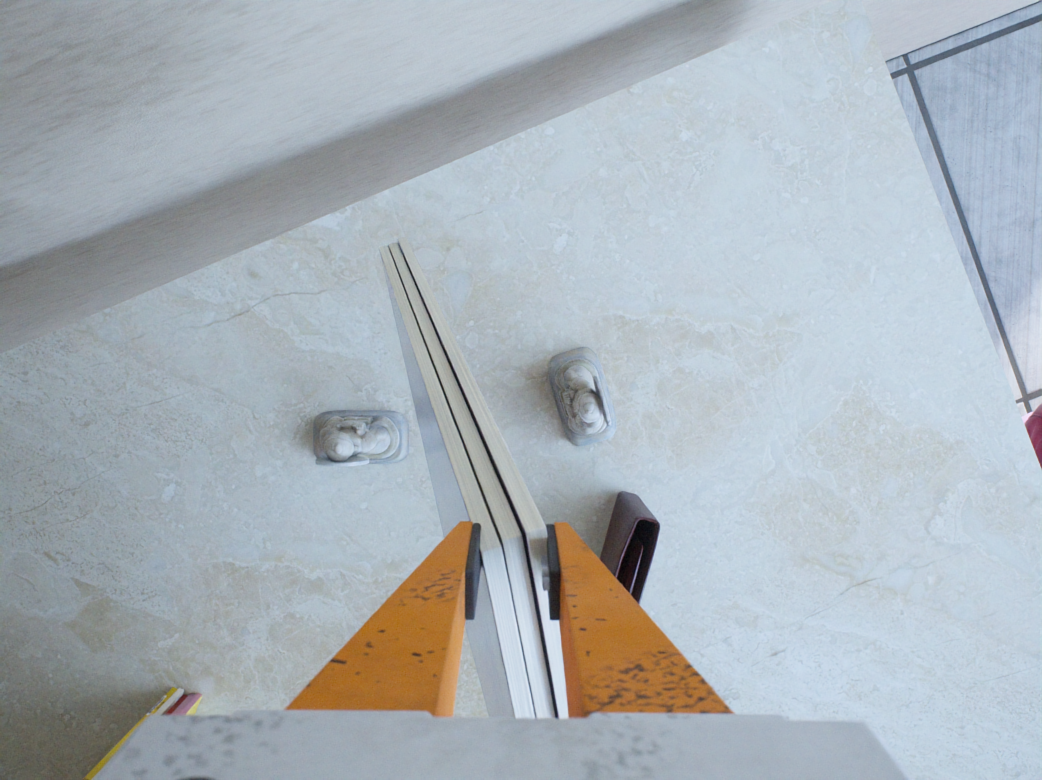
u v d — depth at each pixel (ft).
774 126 2.395
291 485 2.439
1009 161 5.097
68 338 2.406
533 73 2.581
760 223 2.411
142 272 3.155
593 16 2.281
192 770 0.263
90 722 2.474
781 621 2.483
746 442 2.449
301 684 2.476
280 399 2.424
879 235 2.417
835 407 2.446
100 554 2.445
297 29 1.686
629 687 0.400
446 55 2.146
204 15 1.494
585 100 3.164
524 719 0.295
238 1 1.492
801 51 2.383
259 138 2.219
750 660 2.489
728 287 2.421
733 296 2.423
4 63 1.400
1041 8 5.043
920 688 2.500
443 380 0.947
